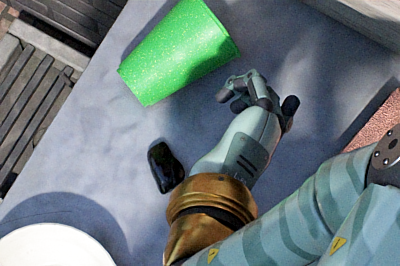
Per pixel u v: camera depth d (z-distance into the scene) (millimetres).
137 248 894
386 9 613
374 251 442
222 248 581
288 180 917
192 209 648
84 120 928
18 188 907
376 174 466
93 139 923
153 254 893
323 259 460
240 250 565
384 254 440
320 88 945
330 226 507
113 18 1609
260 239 553
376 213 450
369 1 614
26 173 911
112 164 916
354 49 957
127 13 961
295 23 963
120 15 960
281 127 720
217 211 644
